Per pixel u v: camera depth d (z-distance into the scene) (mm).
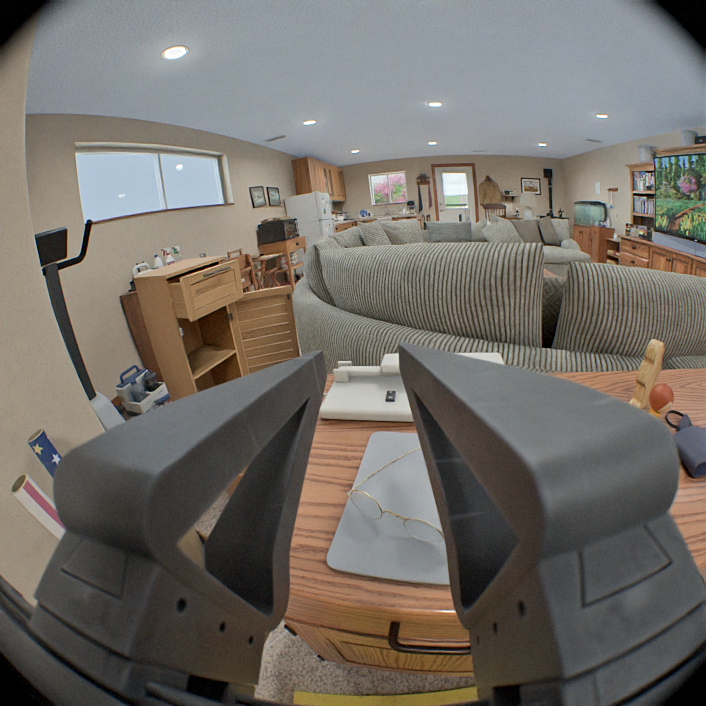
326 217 4889
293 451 72
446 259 723
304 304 1238
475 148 5366
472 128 3842
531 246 586
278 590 54
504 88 2169
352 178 6996
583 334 601
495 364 56
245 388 60
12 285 328
